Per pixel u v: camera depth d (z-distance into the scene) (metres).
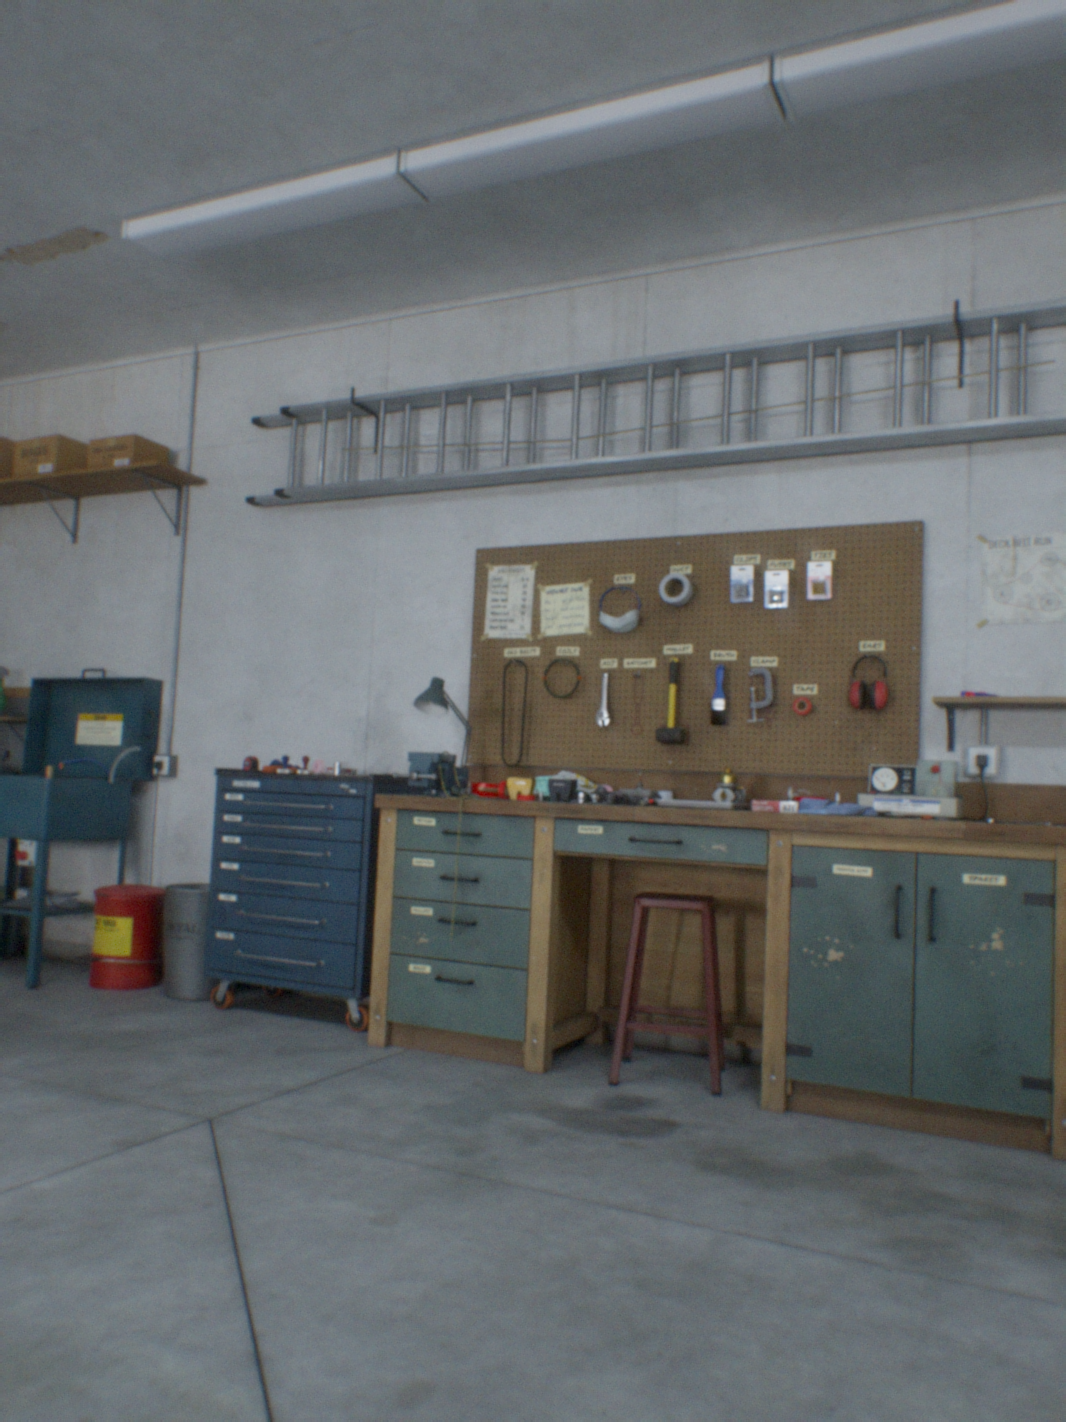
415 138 3.600
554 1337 1.874
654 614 4.194
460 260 4.415
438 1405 1.651
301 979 4.187
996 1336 1.949
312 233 4.252
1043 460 3.698
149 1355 1.757
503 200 3.953
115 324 5.194
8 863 5.402
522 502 4.542
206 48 3.203
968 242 3.861
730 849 3.419
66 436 5.349
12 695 5.726
